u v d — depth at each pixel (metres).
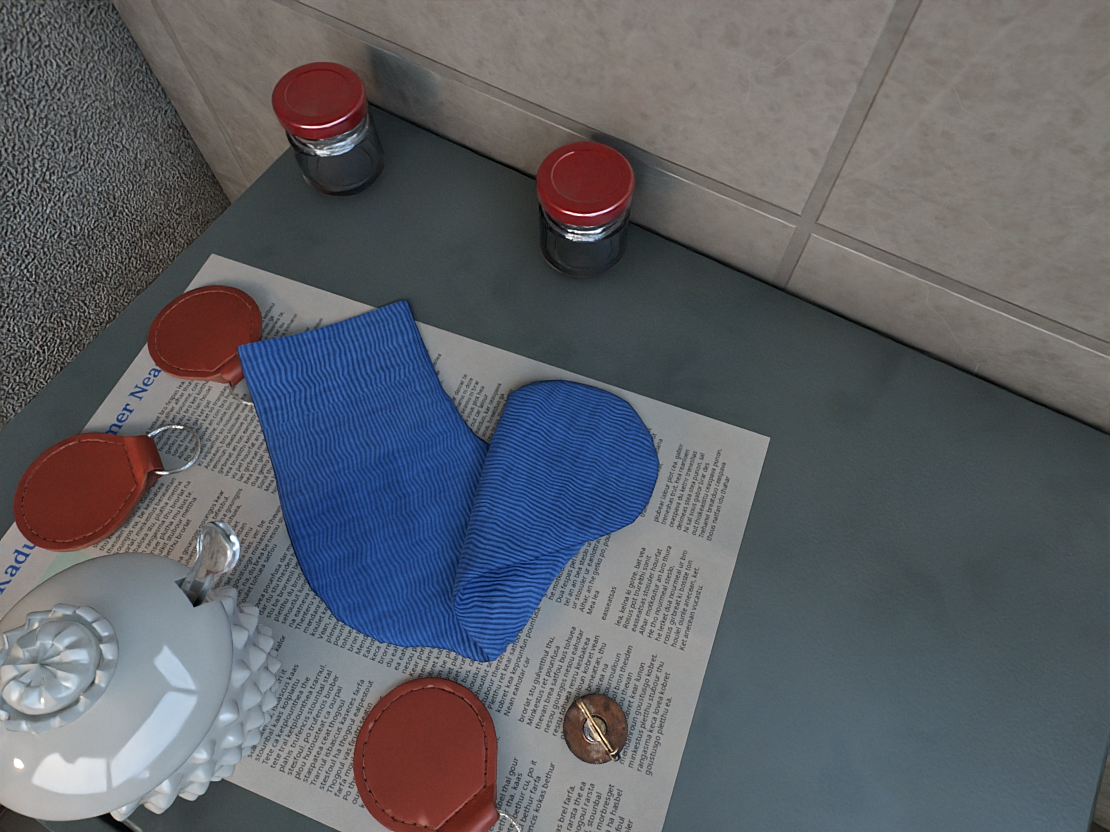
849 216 0.318
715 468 0.329
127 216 0.586
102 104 0.526
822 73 0.272
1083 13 0.217
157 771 0.212
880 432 0.336
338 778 0.276
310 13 0.398
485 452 0.329
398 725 0.280
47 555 0.313
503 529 0.297
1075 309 0.297
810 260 0.350
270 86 0.477
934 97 0.258
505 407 0.331
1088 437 0.335
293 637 0.298
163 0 0.462
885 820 0.270
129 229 0.593
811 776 0.276
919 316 0.343
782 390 0.346
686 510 0.320
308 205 0.395
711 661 0.293
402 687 0.286
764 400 0.344
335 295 0.370
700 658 0.294
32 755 0.205
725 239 0.369
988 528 0.317
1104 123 0.237
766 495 0.323
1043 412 0.340
